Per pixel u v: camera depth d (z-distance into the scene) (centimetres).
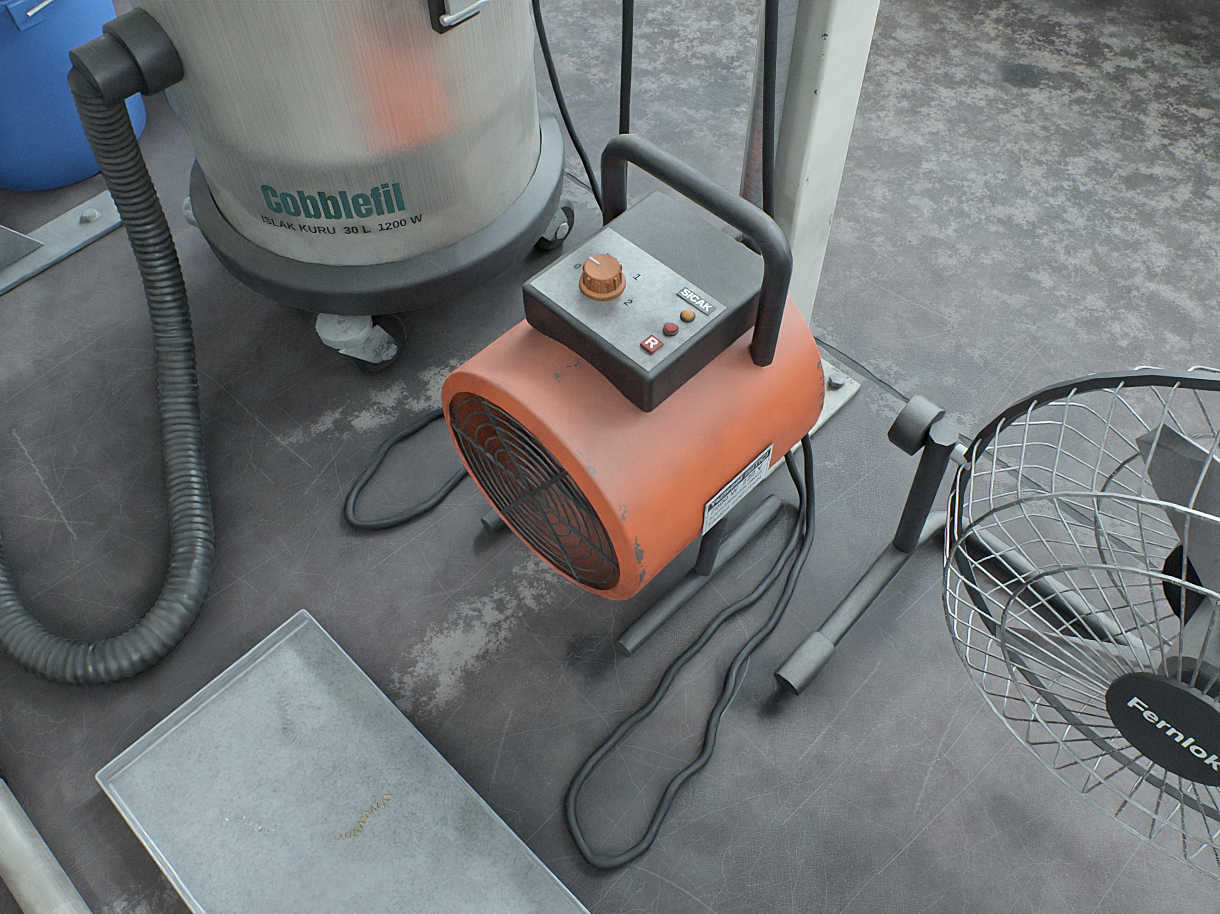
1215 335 103.2
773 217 72.6
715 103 125.0
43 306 106.4
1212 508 52.7
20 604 83.9
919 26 134.4
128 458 95.2
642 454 65.7
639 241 69.1
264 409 98.4
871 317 104.8
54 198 116.1
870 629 84.9
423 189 85.9
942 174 117.4
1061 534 90.0
